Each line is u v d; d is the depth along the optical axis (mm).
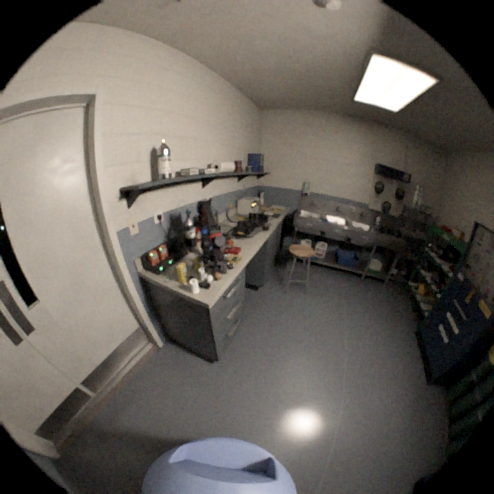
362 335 1517
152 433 698
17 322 315
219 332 1125
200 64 857
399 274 2320
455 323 664
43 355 452
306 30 348
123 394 922
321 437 698
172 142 1050
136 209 969
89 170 656
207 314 949
